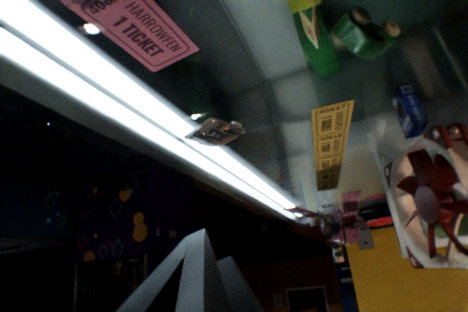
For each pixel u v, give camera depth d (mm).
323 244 3677
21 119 1800
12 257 5402
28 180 2796
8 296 5822
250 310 107
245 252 4063
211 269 90
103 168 2691
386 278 931
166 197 2783
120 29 123
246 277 3944
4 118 1766
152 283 94
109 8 113
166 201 2767
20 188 1303
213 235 3927
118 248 2476
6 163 2383
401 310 883
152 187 2621
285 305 3623
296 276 3685
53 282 5406
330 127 232
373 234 993
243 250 4085
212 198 4140
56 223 1432
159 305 88
